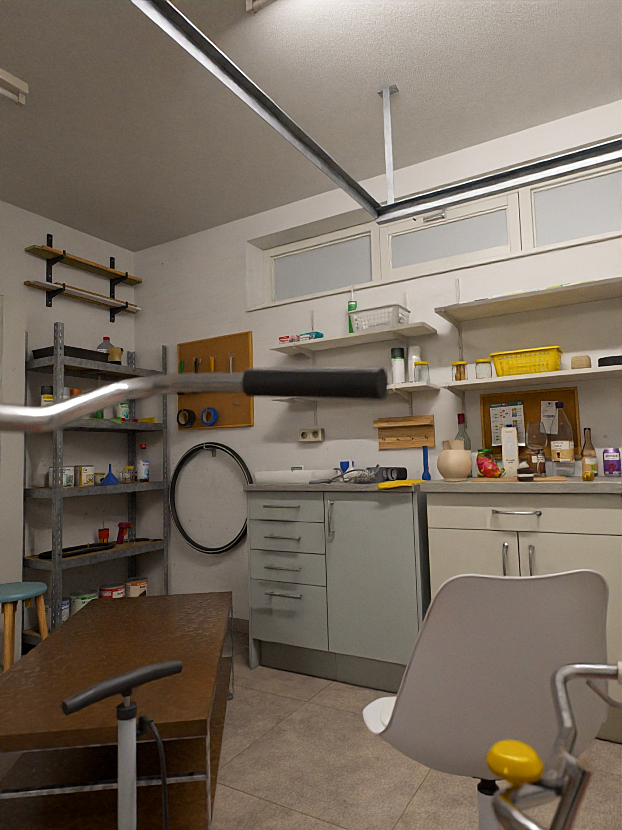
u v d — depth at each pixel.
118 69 2.078
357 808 1.579
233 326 3.378
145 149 2.613
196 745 1.645
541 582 0.951
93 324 3.545
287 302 3.156
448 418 2.657
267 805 1.605
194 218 3.369
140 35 1.917
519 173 1.934
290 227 3.198
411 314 2.784
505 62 2.103
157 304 3.731
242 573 3.240
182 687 1.395
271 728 2.064
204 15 1.839
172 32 1.225
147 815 1.325
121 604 2.238
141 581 3.451
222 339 3.388
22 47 1.955
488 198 2.796
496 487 2.049
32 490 2.975
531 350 2.263
